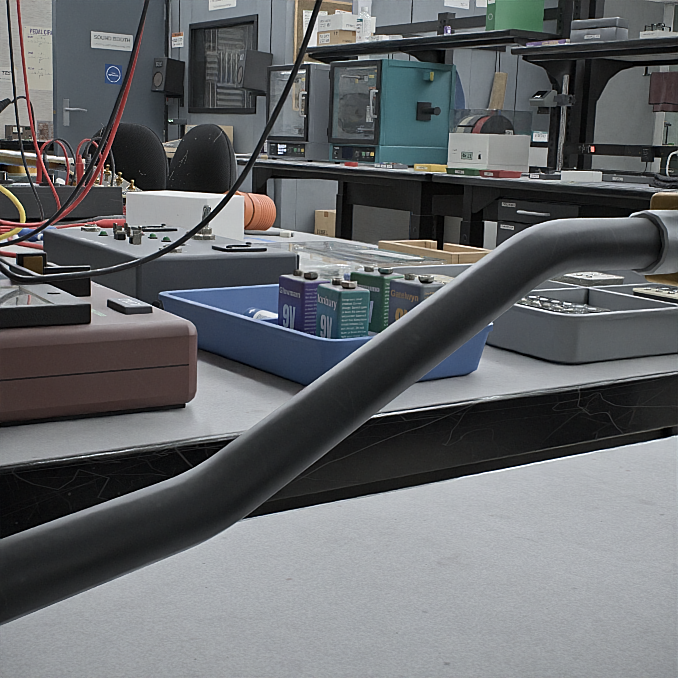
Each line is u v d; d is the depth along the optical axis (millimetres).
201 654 252
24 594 154
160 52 8633
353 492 624
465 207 4096
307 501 606
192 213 1119
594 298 734
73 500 403
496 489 381
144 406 464
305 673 245
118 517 165
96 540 161
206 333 591
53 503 399
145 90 8602
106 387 451
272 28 7285
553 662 255
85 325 448
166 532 168
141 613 273
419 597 288
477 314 208
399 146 4780
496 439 524
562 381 560
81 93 8251
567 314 590
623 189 3368
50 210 1379
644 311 613
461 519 349
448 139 4928
